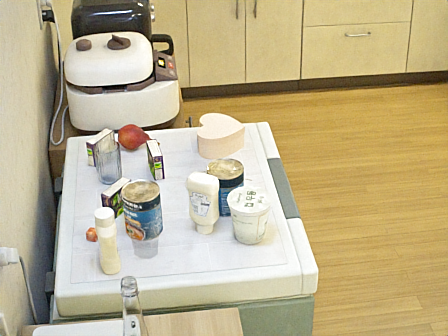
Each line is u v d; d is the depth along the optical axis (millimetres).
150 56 2248
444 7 4007
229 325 1563
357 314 2780
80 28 2420
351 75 4164
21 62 1926
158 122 2291
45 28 2464
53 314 1673
